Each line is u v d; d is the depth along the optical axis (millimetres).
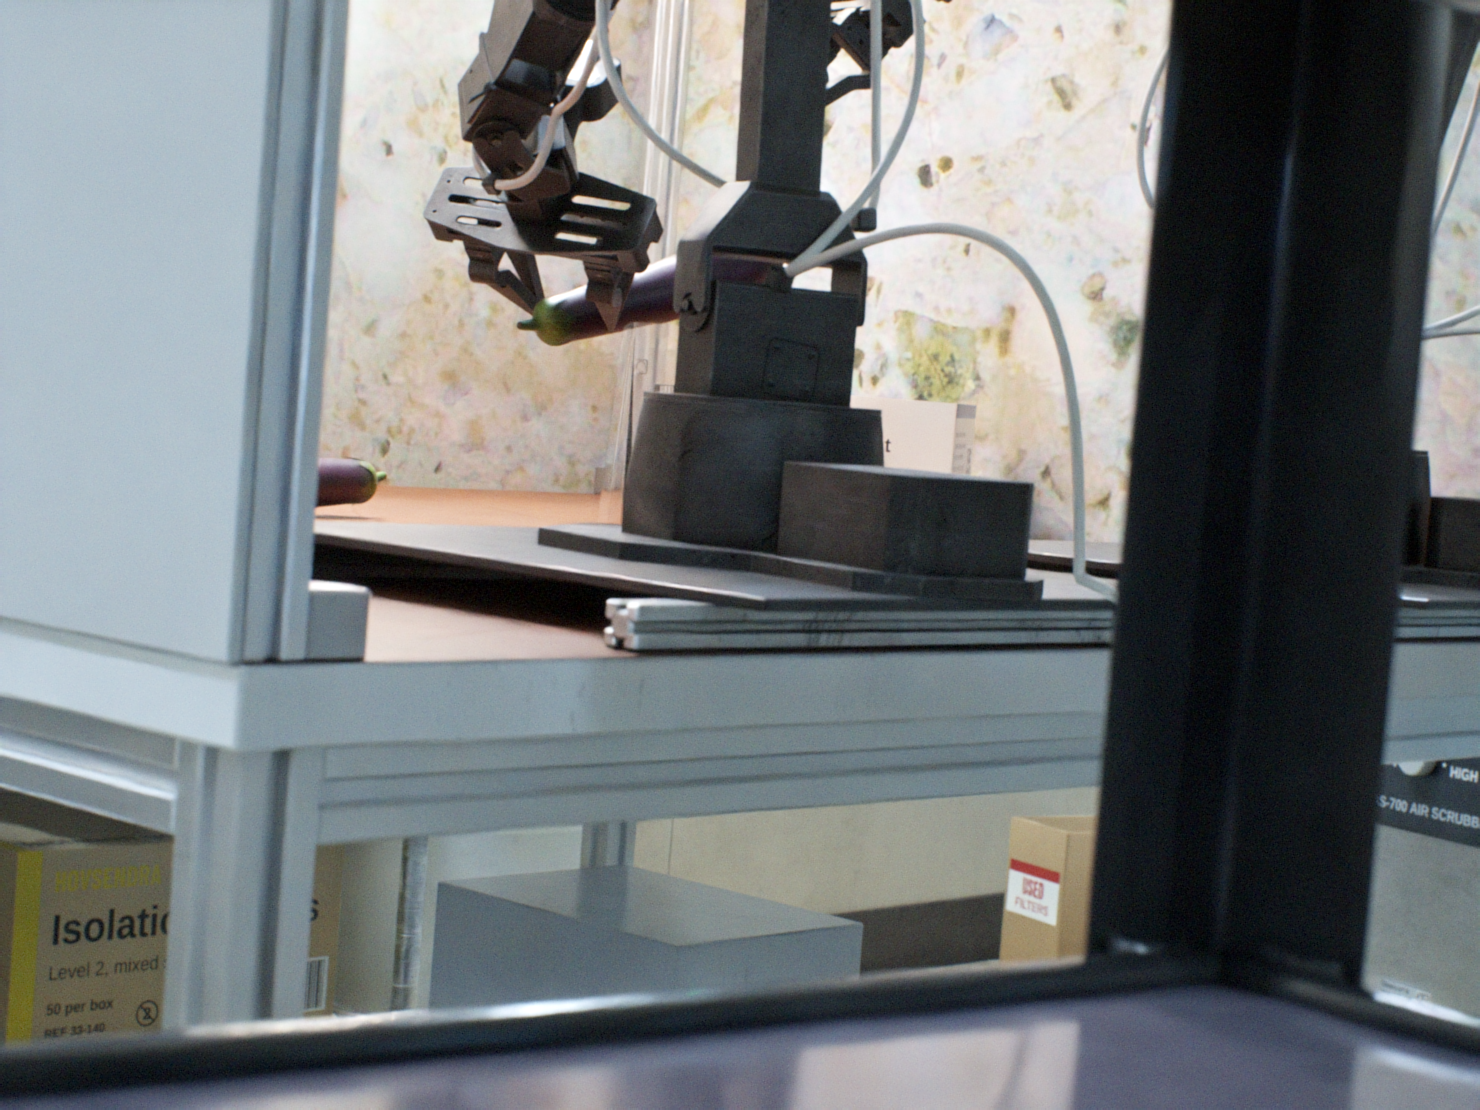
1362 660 778
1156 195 773
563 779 1183
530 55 1664
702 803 1231
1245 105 790
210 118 1043
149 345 1067
